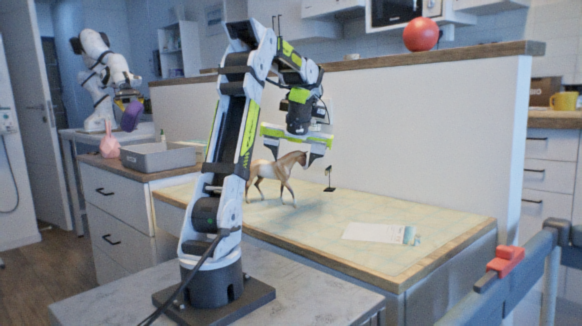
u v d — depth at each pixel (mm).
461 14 2198
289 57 774
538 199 1741
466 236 798
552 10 2063
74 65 6282
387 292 645
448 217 911
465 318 532
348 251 748
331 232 850
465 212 941
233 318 554
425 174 1012
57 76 6926
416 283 663
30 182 3442
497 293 606
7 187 2858
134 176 1390
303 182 1316
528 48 807
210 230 585
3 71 2768
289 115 935
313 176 1318
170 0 4945
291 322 548
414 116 1007
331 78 1188
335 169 1239
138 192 1406
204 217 580
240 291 597
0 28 3192
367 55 2934
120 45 5968
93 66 2426
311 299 604
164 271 724
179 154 1448
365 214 959
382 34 2556
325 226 888
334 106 1198
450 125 942
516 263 661
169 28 4831
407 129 1028
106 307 611
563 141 1637
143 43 5726
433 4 2115
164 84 2002
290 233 855
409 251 736
